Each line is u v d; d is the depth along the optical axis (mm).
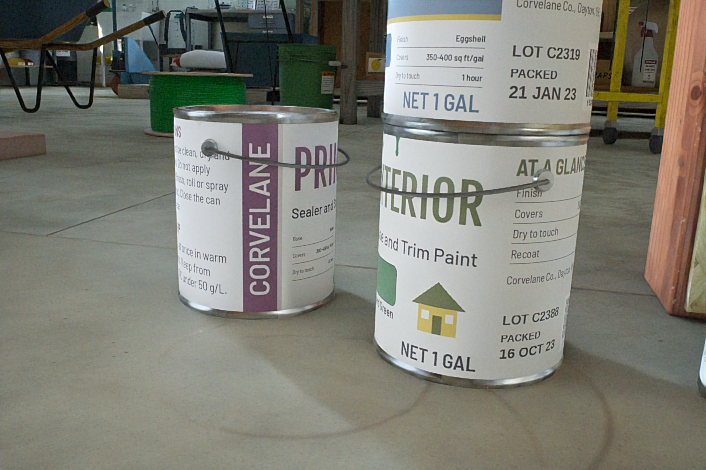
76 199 1172
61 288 700
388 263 534
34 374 502
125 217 1043
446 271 491
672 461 413
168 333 592
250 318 631
